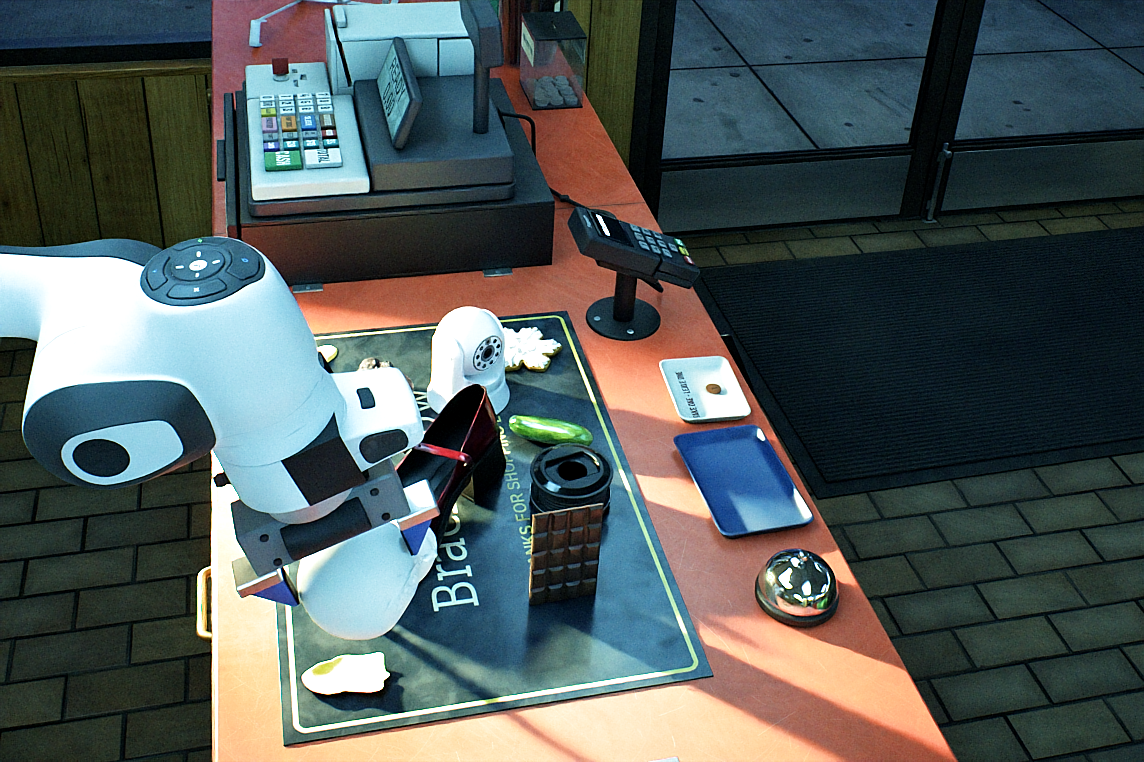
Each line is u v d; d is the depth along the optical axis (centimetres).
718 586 134.2
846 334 334.6
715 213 369.8
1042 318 346.0
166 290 75.7
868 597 258.4
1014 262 369.9
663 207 364.5
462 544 137.0
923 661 245.3
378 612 93.0
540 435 149.9
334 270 176.9
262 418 79.8
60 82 301.0
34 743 219.6
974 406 311.8
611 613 130.0
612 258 164.0
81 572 252.6
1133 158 396.0
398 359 163.9
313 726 116.8
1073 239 382.9
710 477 147.9
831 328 336.6
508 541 137.8
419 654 124.3
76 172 313.3
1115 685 242.9
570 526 126.1
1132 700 240.1
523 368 163.7
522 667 123.7
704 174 362.0
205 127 315.1
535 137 198.0
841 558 138.6
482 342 150.7
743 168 364.1
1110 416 311.4
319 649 124.2
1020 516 280.9
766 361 322.7
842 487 285.1
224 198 195.9
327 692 119.3
